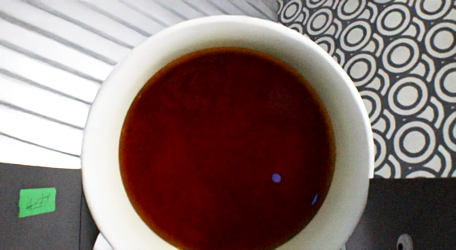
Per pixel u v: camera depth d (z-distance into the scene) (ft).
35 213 0.189
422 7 1.486
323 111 0.316
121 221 0.290
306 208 0.326
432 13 1.433
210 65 0.311
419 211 0.196
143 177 0.319
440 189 0.176
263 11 2.251
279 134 0.319
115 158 0.307
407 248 0.199
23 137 1.024
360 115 0.272
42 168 0.203
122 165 0.315
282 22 2.300
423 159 1.281
